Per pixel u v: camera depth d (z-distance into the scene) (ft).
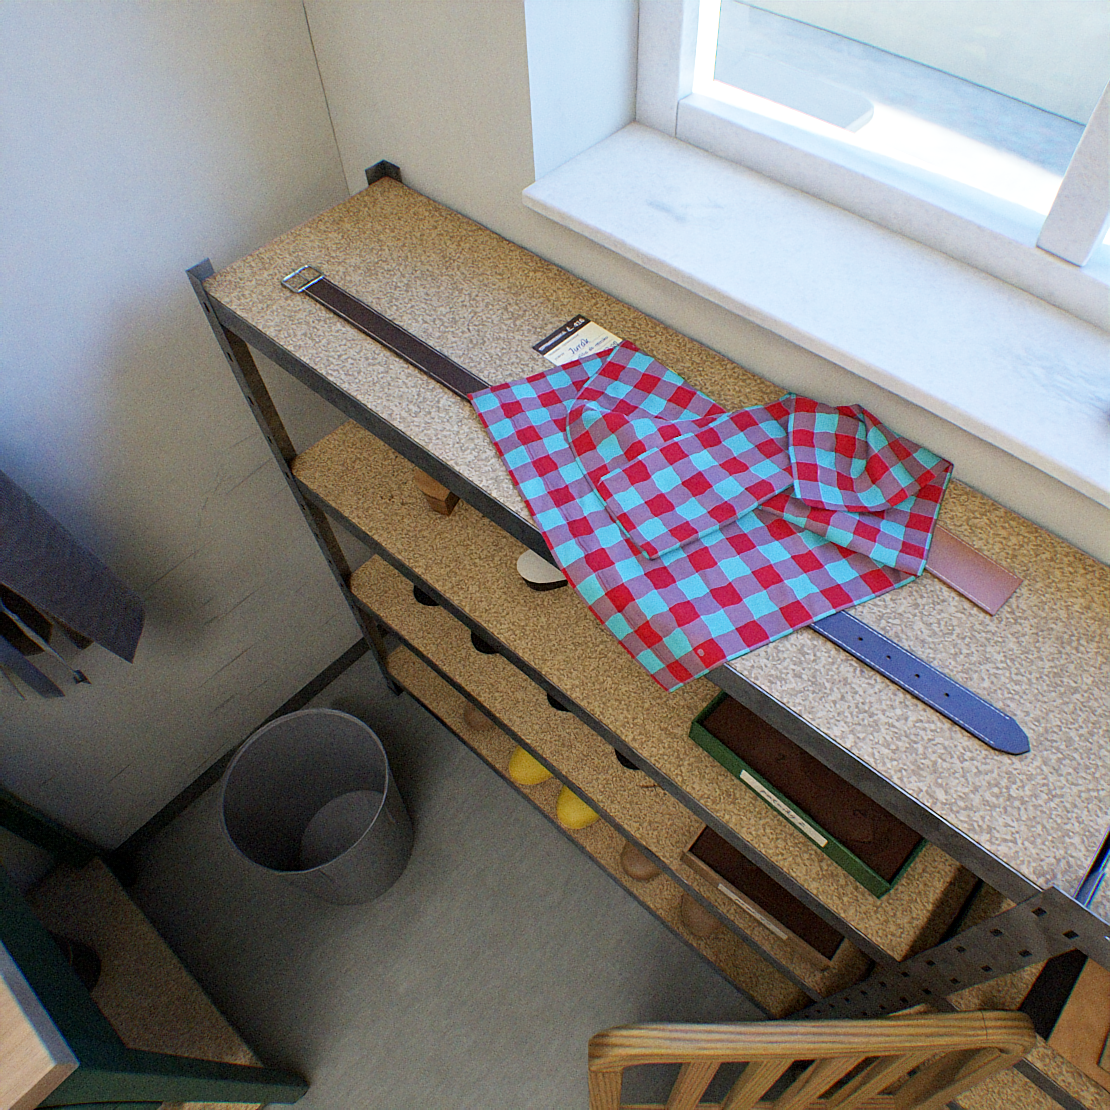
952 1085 2.498
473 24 2.593
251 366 3.484
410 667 5.643
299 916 5.106
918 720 2.012
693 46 2.818
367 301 2.978
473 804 5.487
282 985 4.874
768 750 2.984
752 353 2.716
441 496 3.608
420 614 4.662
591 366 2.745
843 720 2.016
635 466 2.432
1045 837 1.839
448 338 2.856
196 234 3.334
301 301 2.986
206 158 3.174
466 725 5.389
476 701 4.375
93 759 4.565
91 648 4.123
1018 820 1.864
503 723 4.275
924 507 2.376
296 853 5.262
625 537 2.339
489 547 3.631
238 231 3.477
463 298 2.978
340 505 3.785
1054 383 2.266
